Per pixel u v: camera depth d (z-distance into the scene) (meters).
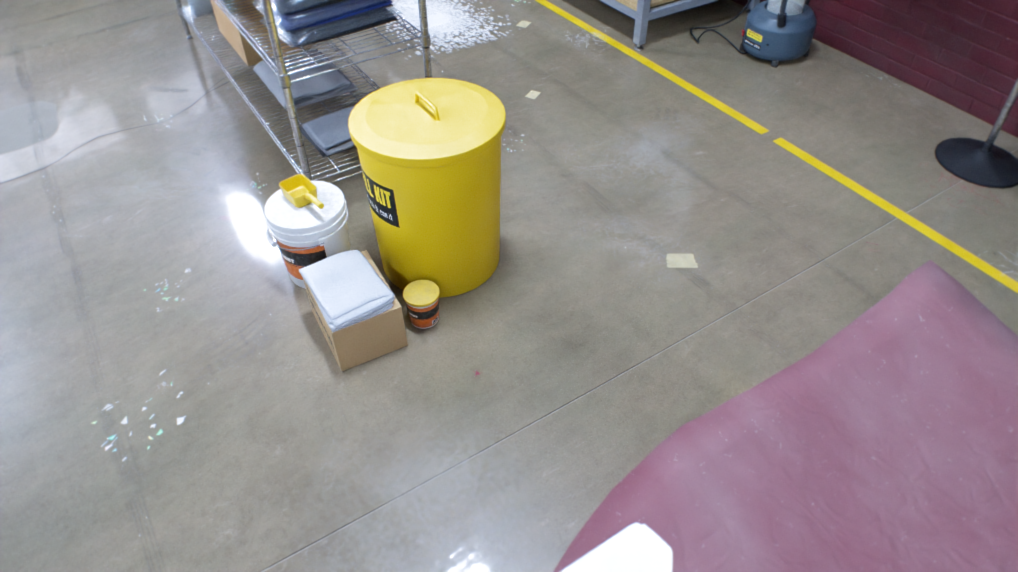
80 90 3.119
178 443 1.775
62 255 2.300
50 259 2.286
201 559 1.554
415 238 1.984
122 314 2.104
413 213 1.917
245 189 2.561
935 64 3.013
